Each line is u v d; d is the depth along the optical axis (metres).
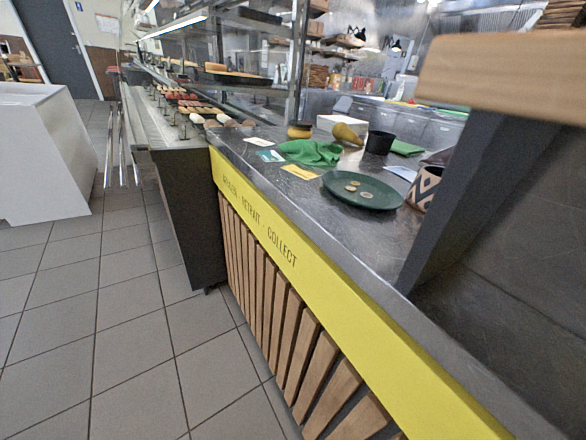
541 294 0.233
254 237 0.639
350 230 0.330
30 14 4.403
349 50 4.590
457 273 0.277
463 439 0.224
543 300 0.233
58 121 1.631
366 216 0.369
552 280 0.223
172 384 0.906
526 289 0.242
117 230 1.641
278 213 0.460
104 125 3.817
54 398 0.832
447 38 0.113
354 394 0.412
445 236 0.186
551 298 0.227
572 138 0.191
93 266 1.350
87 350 0.975
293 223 0.436
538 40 0.089
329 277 0.353
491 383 0.183
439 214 0.168
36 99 1.610
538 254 0.227
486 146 0.125
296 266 0.444
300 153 0.576
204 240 1.017
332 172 0.486
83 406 0.822
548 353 0.201
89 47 4.979
